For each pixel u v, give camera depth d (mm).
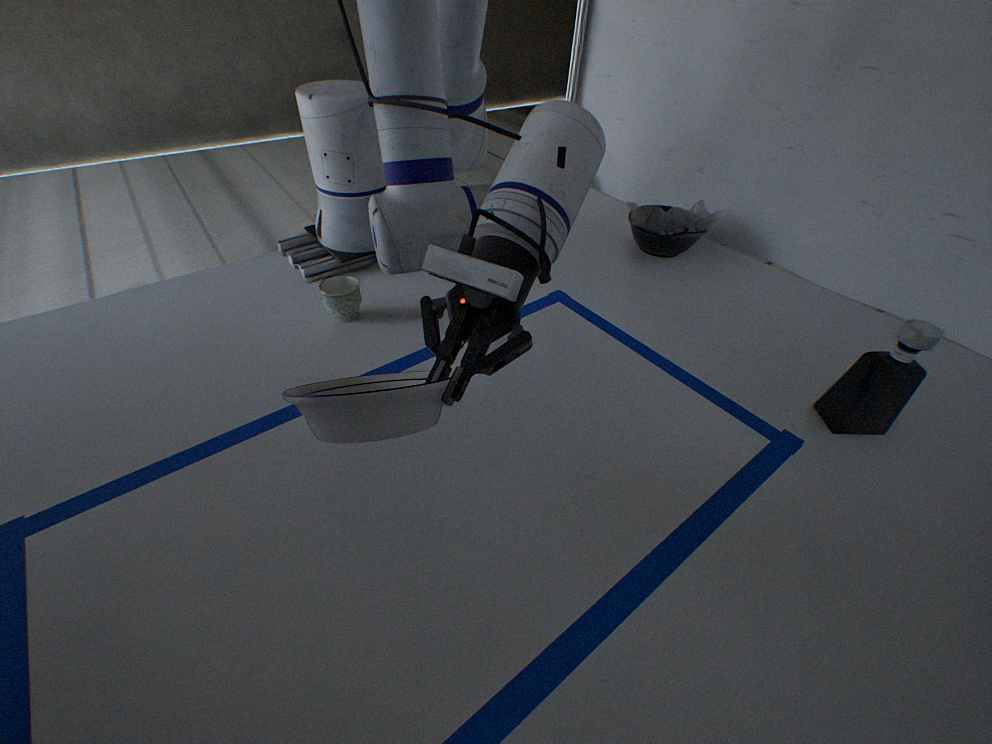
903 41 767
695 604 492
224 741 394
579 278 992
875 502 595
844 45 821
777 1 870
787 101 920
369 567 509
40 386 698
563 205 469
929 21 735
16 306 2126
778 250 1055
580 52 1227
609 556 528
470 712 415
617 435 665
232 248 2606
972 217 786
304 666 437
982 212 774
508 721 410
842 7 802
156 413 666
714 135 1053
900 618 488
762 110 964
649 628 472
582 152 478
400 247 550
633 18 1099
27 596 475
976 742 411
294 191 3253
